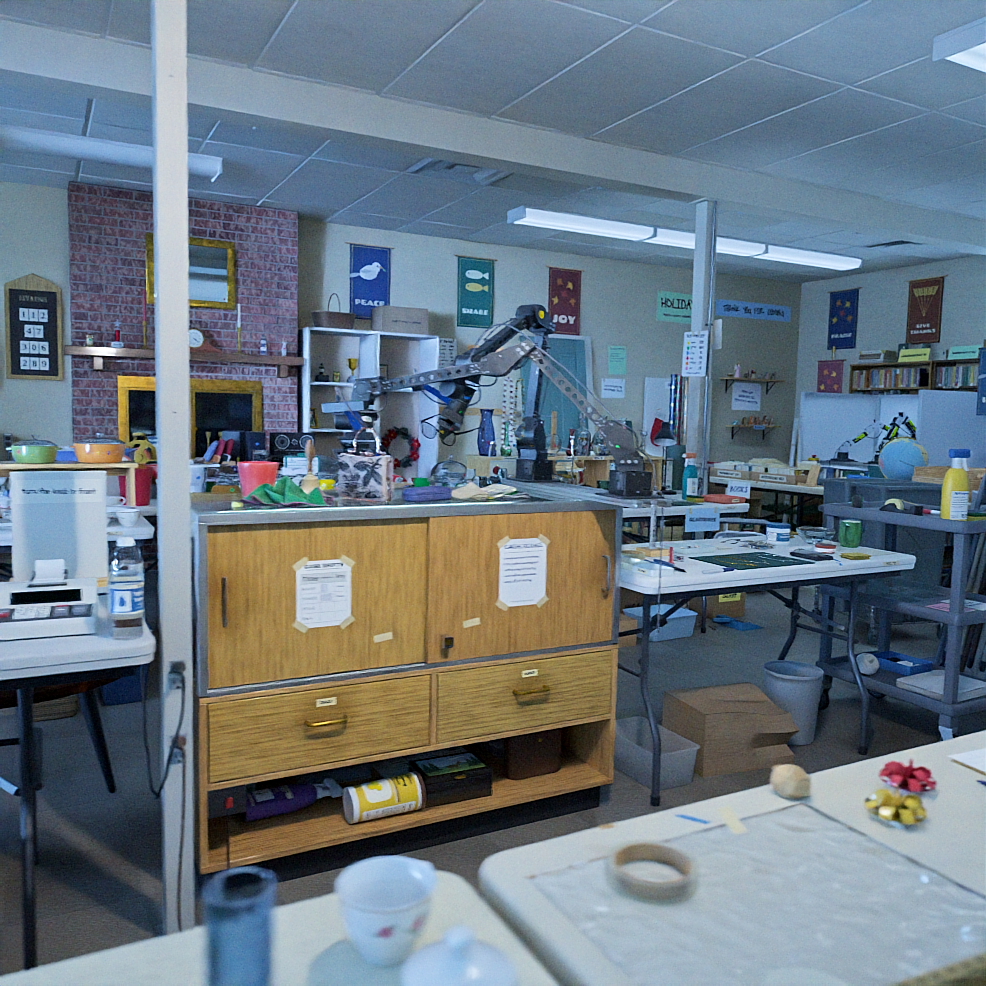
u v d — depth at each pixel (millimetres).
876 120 4370
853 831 989
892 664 3520
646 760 2975
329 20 3388
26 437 6151
